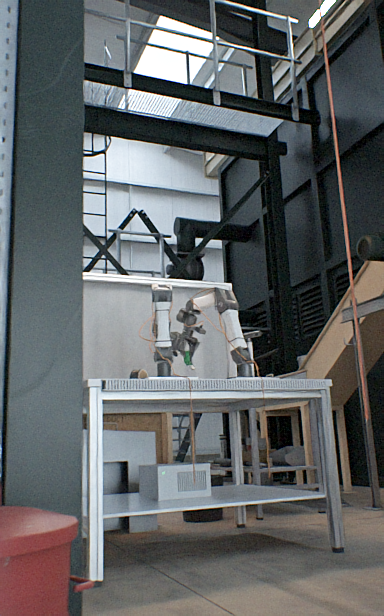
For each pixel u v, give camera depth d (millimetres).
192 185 13065
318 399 2613
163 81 5764
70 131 1335
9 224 1376
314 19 6559
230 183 8735
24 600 723
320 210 6355
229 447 7854
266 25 7379
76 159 1323
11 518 776
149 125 6427
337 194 6168
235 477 3308
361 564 2196
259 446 5021
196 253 6244
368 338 4497
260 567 2221
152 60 10395
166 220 12589
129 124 6332
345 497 4588
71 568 1108
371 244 3643
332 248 6202
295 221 6935
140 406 3181
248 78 10653
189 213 12854
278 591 1861
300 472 5678
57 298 1227
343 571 2096
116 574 2209
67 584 817
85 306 3272
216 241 12943
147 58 10321
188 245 7471
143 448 3372
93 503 2088
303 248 6738
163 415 4933
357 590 1832
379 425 5364
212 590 1910
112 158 12459
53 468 1140
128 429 4782
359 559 2286
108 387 2176
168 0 8559
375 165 5611
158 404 3224
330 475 2506
